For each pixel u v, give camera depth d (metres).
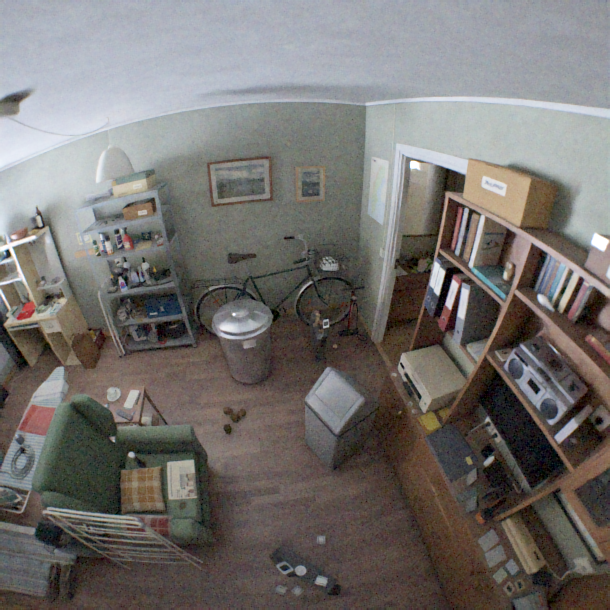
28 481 0.822
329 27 0.493
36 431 1.084
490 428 1.314
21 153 1.377
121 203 2.351
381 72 0.969
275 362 2.908
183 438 1.533
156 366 2.793
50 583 0.771
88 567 0.994
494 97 0.935
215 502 1.662
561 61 0.327
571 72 0.353
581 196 0.680
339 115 2.357
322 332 2.771
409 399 1.634
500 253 1.200
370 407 1.635
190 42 0.515
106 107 1.071
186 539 1.121
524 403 0.845
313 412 1.719
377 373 2.762
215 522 1.525
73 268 2.547
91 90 0.675
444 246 1.371
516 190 0.801
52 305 2.408
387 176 2.285
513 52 0.391
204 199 2.574
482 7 0.256
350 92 1.703
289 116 2.284
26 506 1.187
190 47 0.555
